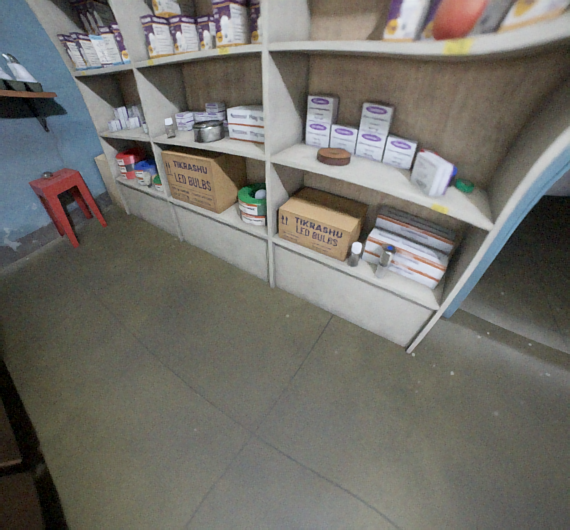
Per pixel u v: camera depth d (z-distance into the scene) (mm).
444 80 521
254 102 876
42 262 1314
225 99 931
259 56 740
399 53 398
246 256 1161
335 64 641
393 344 941
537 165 373
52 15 938
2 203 1184
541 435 658
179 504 554
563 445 645
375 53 455
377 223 828
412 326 840
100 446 646
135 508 546
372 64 589
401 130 667
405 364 875
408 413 738
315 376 860
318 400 796
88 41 905
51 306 1062
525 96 464
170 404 774
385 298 839
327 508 552
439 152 640
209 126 823
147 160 1381
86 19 963
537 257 1318
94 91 1128
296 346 951
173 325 1016
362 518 533
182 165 1014
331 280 940
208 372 870
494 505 552
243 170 1099
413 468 610
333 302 1011
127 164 1361
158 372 859
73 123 1317
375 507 548
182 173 1047
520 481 585
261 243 1041
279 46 498
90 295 1125
